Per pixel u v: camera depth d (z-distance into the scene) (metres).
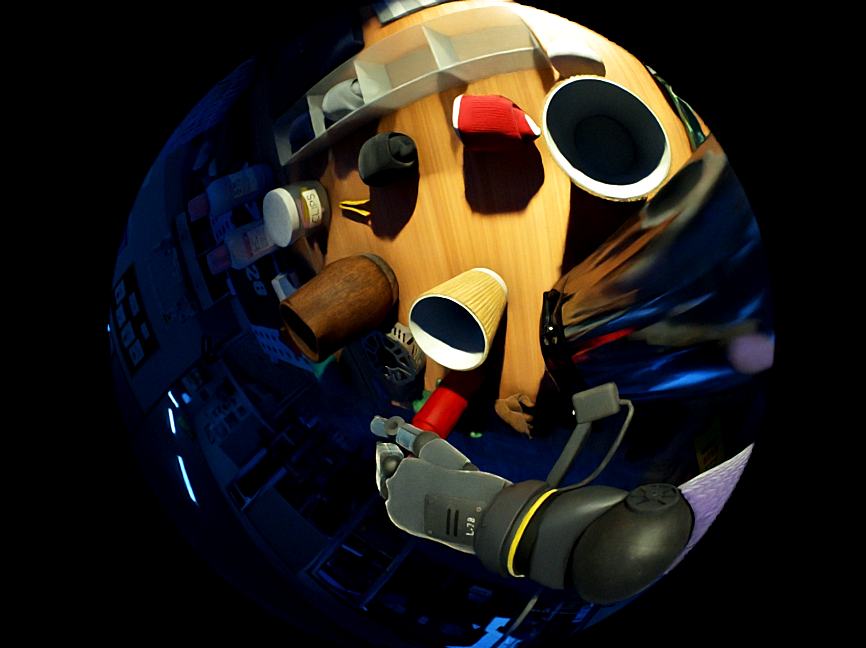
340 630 1.277
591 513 0.092
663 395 0.139
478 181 0.306
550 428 0.453
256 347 4.099
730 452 0.687
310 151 0.397
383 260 0.450
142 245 1.137
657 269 0.112
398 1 0.130
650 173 0.147
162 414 2.973
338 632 1.171
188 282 1.517
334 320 0.357
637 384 0.151
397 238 0.415
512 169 0.278
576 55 0.113
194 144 0.443
